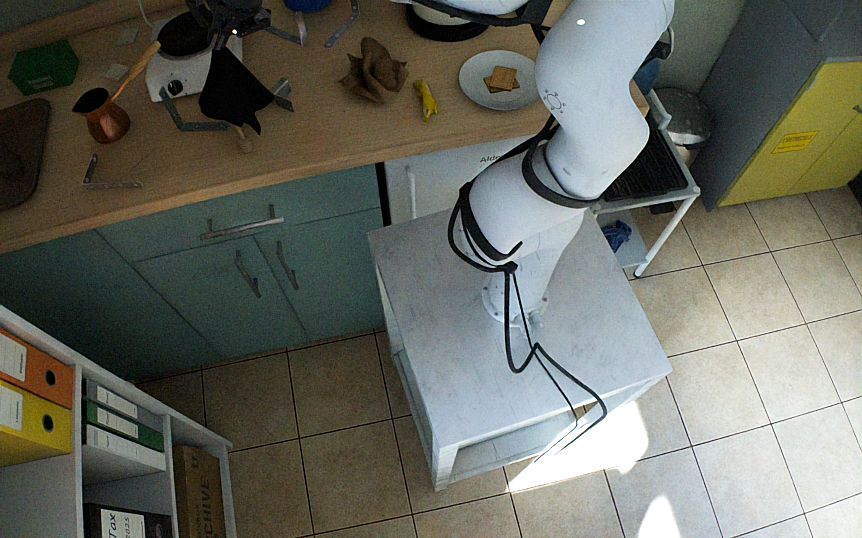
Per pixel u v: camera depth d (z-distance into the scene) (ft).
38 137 3.252
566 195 1.899
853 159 5.458
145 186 3.036
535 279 2.691
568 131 1.523
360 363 5.710
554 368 3.039
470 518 5.080
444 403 2.997
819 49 3.910
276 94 3.141
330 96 3.212
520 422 2.942
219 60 2.515
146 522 3.377
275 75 3.313
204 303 4.326
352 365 5.706
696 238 6.075
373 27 3.439
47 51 3.311
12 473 2.703
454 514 5.102
